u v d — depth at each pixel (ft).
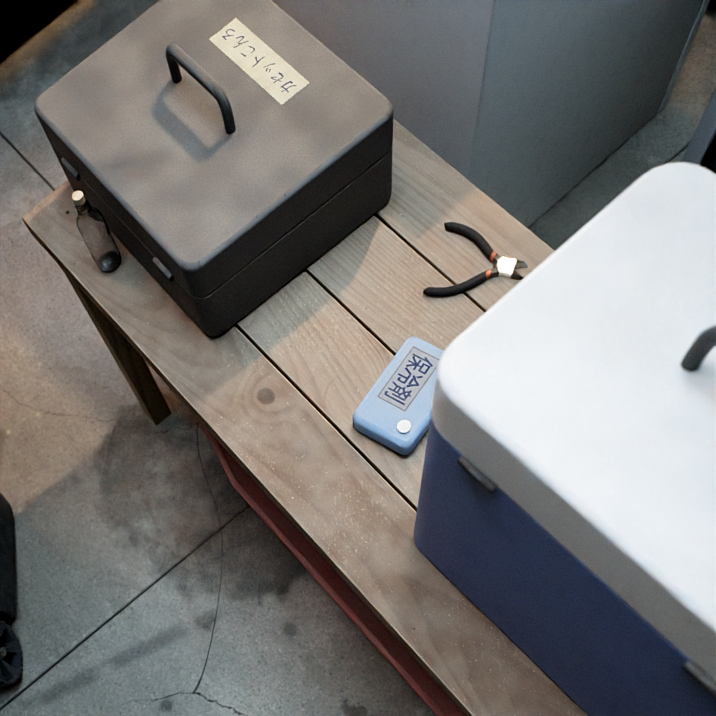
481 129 3.306
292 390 2.703
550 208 4.376
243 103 2.547
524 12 2.915
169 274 2.608
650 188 1.554
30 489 4.562
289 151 2.472
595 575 1.582
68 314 4.797
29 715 4.241
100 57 2.702
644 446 1.439
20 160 5.145
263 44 2.587
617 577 1.507
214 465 4.385
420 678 3.685
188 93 2.597
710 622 1.355
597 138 4.107
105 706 4.175
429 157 2.818
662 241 1.524
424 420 2.500
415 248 2.754
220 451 3.935
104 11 5.313
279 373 2.728
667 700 1.733
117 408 4.582
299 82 2.525
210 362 2.787
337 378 2.683
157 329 2.858
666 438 1.435
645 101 4.162
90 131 2.635
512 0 2.817
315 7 3.528
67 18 5.359
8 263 4.969
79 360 4.706
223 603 4.189
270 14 2.612
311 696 3.989
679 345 1.471
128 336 2.884
